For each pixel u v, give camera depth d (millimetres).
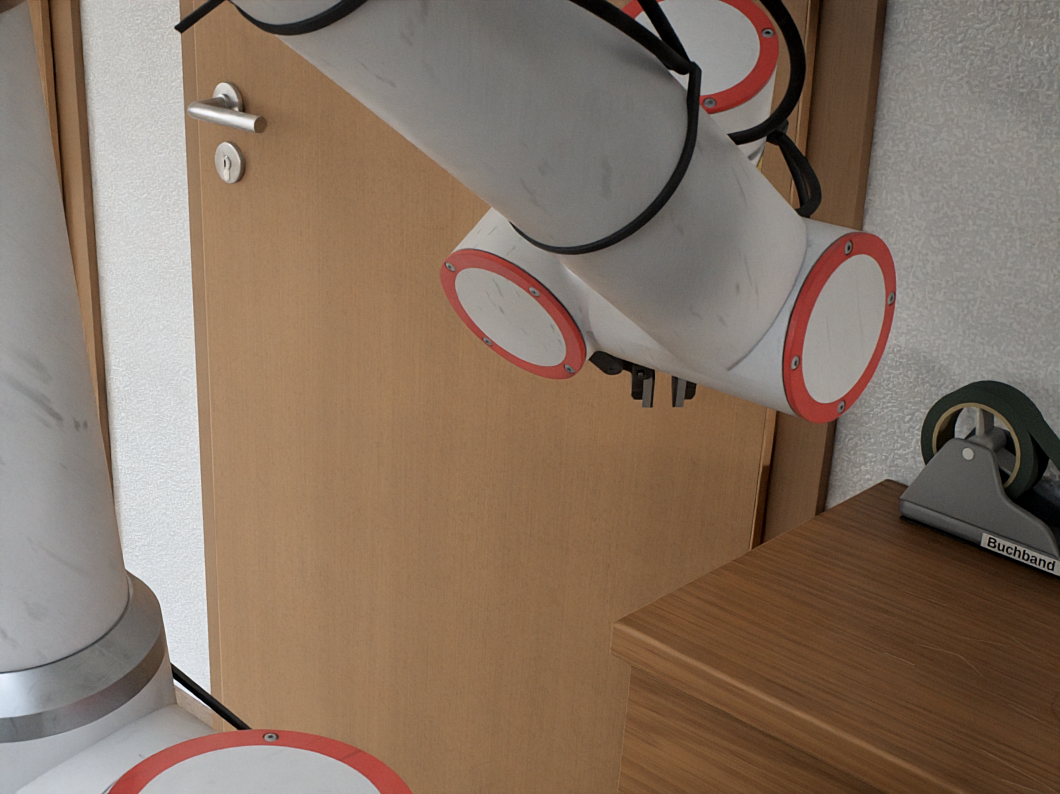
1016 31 1143
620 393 1550
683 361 637
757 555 1233
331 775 581
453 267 710
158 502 2399
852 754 1006
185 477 2315
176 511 2365
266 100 1850
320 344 1911
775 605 1161
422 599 1903
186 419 2266
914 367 1311
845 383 630
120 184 2217
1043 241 1180
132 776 586
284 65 1804
